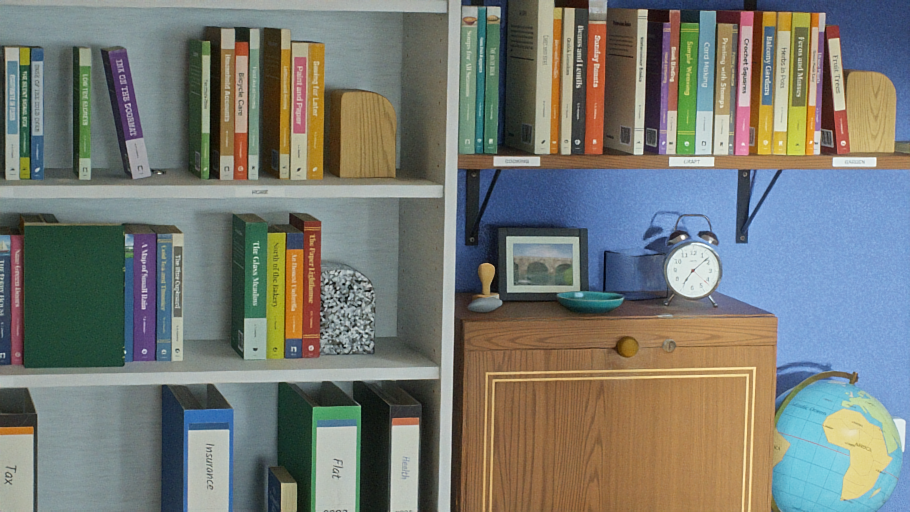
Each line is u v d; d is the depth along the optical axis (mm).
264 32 3726
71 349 3501
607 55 3867
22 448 3456
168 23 3723
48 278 3481
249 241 3582
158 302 3566
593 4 3688
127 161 3567
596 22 3692
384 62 3814
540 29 3673
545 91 3685
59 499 3775
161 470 3809
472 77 3656
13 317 3510
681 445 3700
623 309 3750
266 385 3833
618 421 3670
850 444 3781
